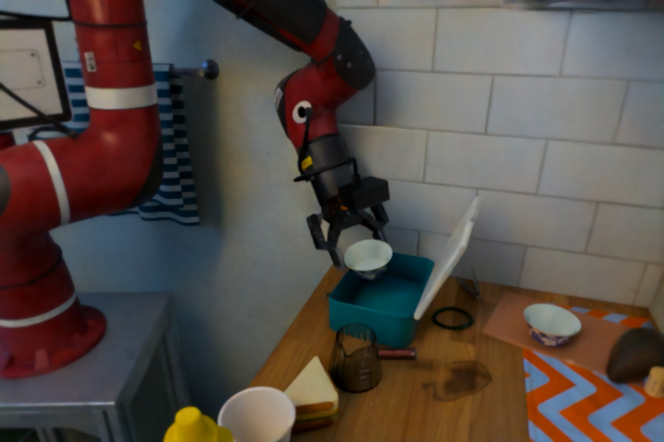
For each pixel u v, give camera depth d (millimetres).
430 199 847
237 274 1084
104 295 974
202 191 1021
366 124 830
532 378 634
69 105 724
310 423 548
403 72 774
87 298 962
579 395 604
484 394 608
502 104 743
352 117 833
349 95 704
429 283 694
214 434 344
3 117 665
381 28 757
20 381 734
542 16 677
